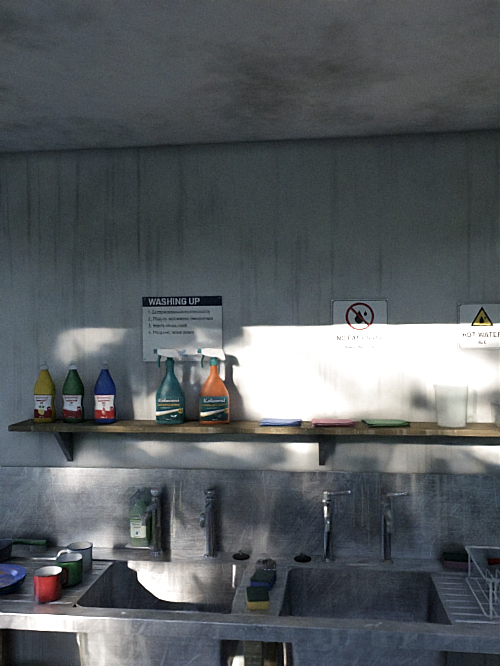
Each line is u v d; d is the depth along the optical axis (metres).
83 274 2.456
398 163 2.304
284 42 1.547
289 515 2.354
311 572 2.223
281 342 2.364
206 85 1.815
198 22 1.442
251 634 1.802
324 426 2.206
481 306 2.268
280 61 1.657
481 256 2.272
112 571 2.279
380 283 2.317
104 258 2.444
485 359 2.275
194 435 2.409
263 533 2.367
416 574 2.179
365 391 2.328
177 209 2.407
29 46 1.558
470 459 2.286
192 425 2.270
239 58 1.636
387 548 2.247
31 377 2.487
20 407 2.494
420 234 2.297
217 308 2.386
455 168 2.280
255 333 2.376
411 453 2.311
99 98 1.910
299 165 2.348
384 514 2.179
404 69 1.718
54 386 2.385
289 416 2.364
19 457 2.497
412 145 2.297
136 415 2.436
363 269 2.324
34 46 1.558
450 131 2.272
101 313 2.449
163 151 2.411
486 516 2.268
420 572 2.175
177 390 2.305
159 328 2.415
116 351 2.443
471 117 2.122
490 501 2.265
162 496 2.413
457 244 2.282
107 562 2.308
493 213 2.266
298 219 2.351
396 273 2.310
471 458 2.285
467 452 2.287
